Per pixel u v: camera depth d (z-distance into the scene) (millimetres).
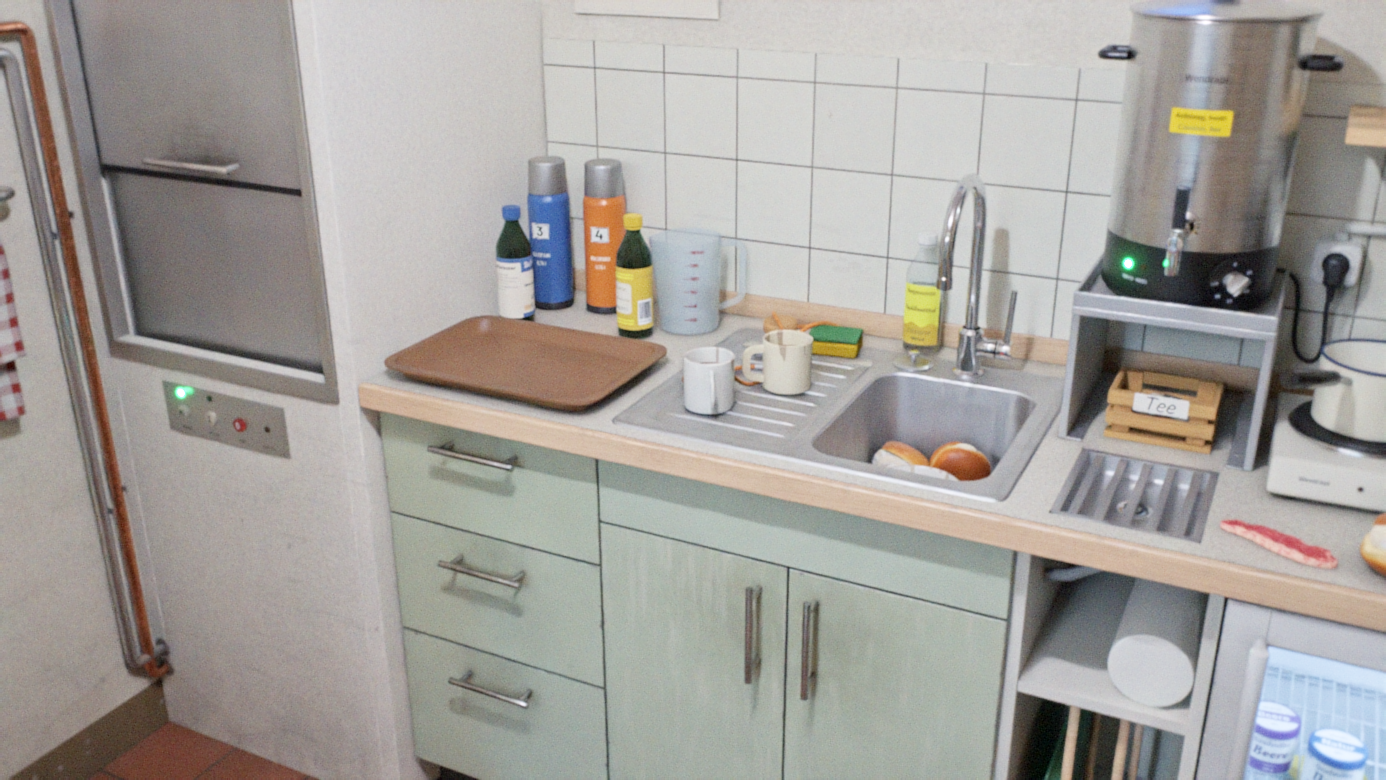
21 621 2356
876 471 1783
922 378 2123
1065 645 1879
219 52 2053
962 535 1687
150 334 2398
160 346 2327
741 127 2305
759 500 1872
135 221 2310
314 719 2483
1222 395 2042
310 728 2499
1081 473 1808
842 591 1859
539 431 1964
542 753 2275
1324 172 1893
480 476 2115
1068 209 2085
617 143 2436
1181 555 1562
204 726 2667
